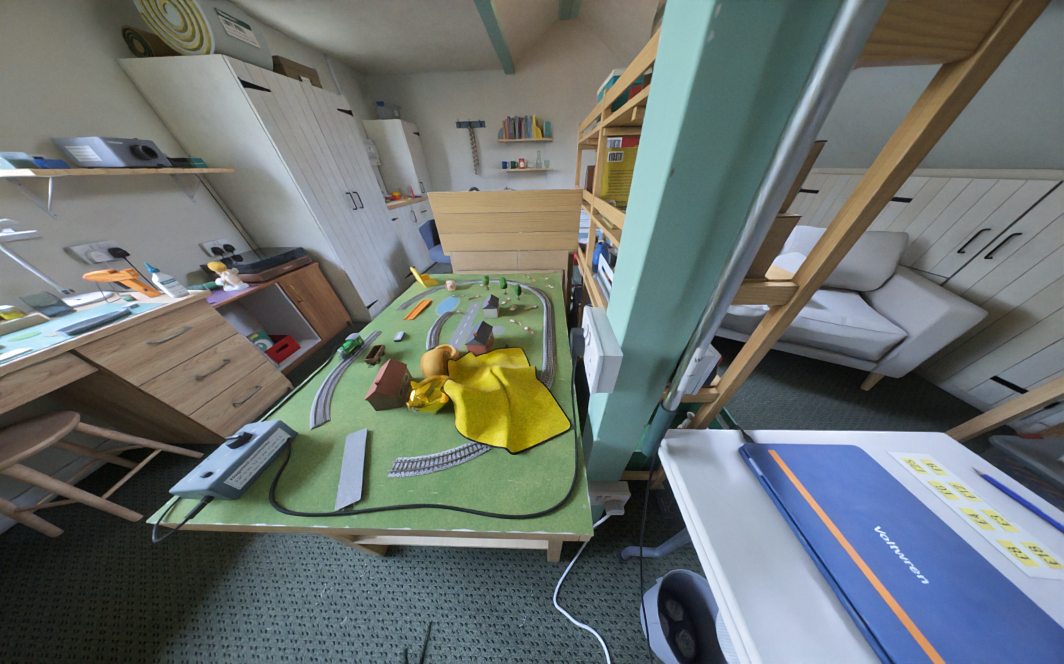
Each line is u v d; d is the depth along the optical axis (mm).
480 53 2490
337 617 780
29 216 1041
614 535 938
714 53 166
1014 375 1254
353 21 1906
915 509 363
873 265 1487
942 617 278
